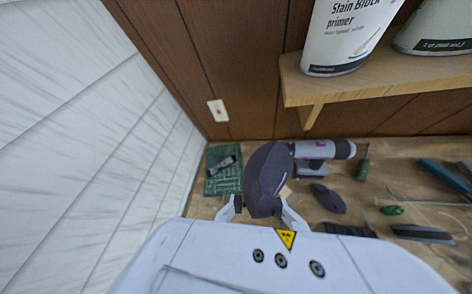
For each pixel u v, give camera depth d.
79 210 0.239
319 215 0.389
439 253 0.287
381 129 0.448
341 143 0.281
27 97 0.185
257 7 0.236
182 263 0.077
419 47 0.167
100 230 0.270
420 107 0.353
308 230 0.093
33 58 0.190
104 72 0.274
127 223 0.323
